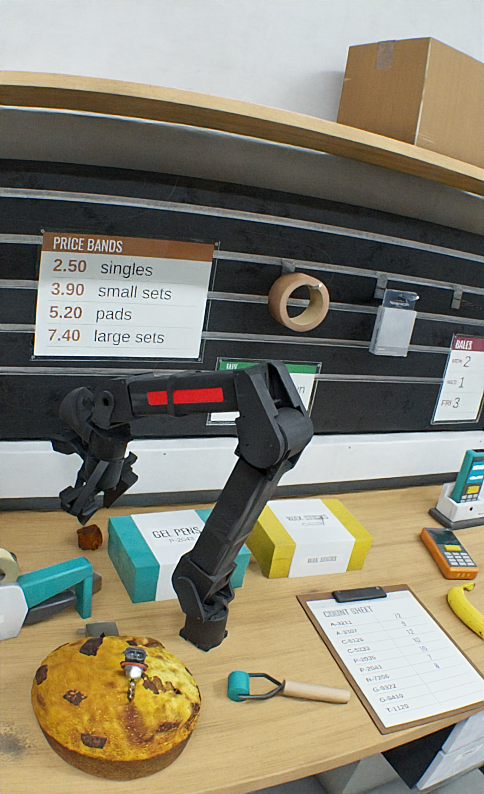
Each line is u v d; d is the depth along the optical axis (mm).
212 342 1130
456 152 896
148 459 1139
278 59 1006
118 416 852
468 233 1267
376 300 1238
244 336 1167
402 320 1181
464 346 1385
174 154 1011
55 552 1031
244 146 1053
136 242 1002
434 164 872
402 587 1089
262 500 777
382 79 910
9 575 777
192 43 938
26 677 743
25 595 801
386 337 1181
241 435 727
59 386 1046
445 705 797
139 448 1128
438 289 1292
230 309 1119
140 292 1039
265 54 993
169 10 895
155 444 1156
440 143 877
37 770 597
